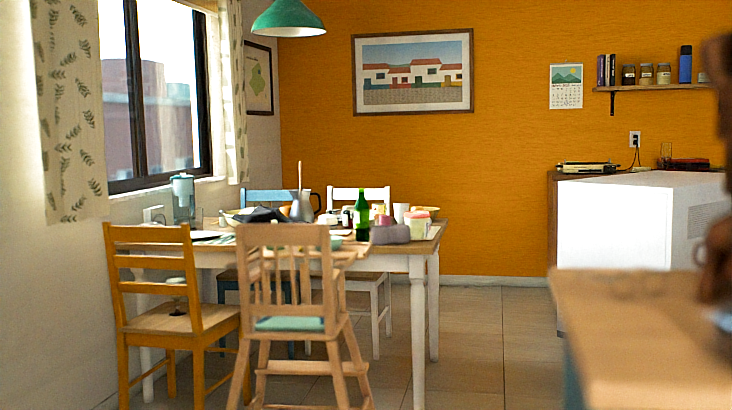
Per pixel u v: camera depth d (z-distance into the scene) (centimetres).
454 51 500.0
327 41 517.7
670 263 307.4
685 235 313.5
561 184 350.4
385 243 277.5
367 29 510.9
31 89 248.3
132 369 317.2
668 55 473.8
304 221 318.4
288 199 396.0
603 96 485.1
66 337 268.6
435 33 500.0
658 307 123.4
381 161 521.0
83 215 249.5
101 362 292.4
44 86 235.0
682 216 310.4
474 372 338.6
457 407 297.4
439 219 349.1
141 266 264.0
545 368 341.9
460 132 507.1
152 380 310.1
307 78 524.1
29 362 247.3
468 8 495.3
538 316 433.2
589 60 483.9
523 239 507.8
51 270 259.5
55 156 241.1
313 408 265.6
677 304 125.1
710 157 476.6
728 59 113.6
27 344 246.3
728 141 113.3
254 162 476.5
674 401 86.8
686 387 86.6
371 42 510.7
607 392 88.2
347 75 517.9
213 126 411.1
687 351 99.8
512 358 357.4
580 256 345.0
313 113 526.5
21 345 243.2
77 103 246.9
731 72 113.2
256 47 475.1
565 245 351.7
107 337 296.9
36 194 251.1
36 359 251.1
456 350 372.0
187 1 361.6
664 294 132.4
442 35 500.3
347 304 472.6
